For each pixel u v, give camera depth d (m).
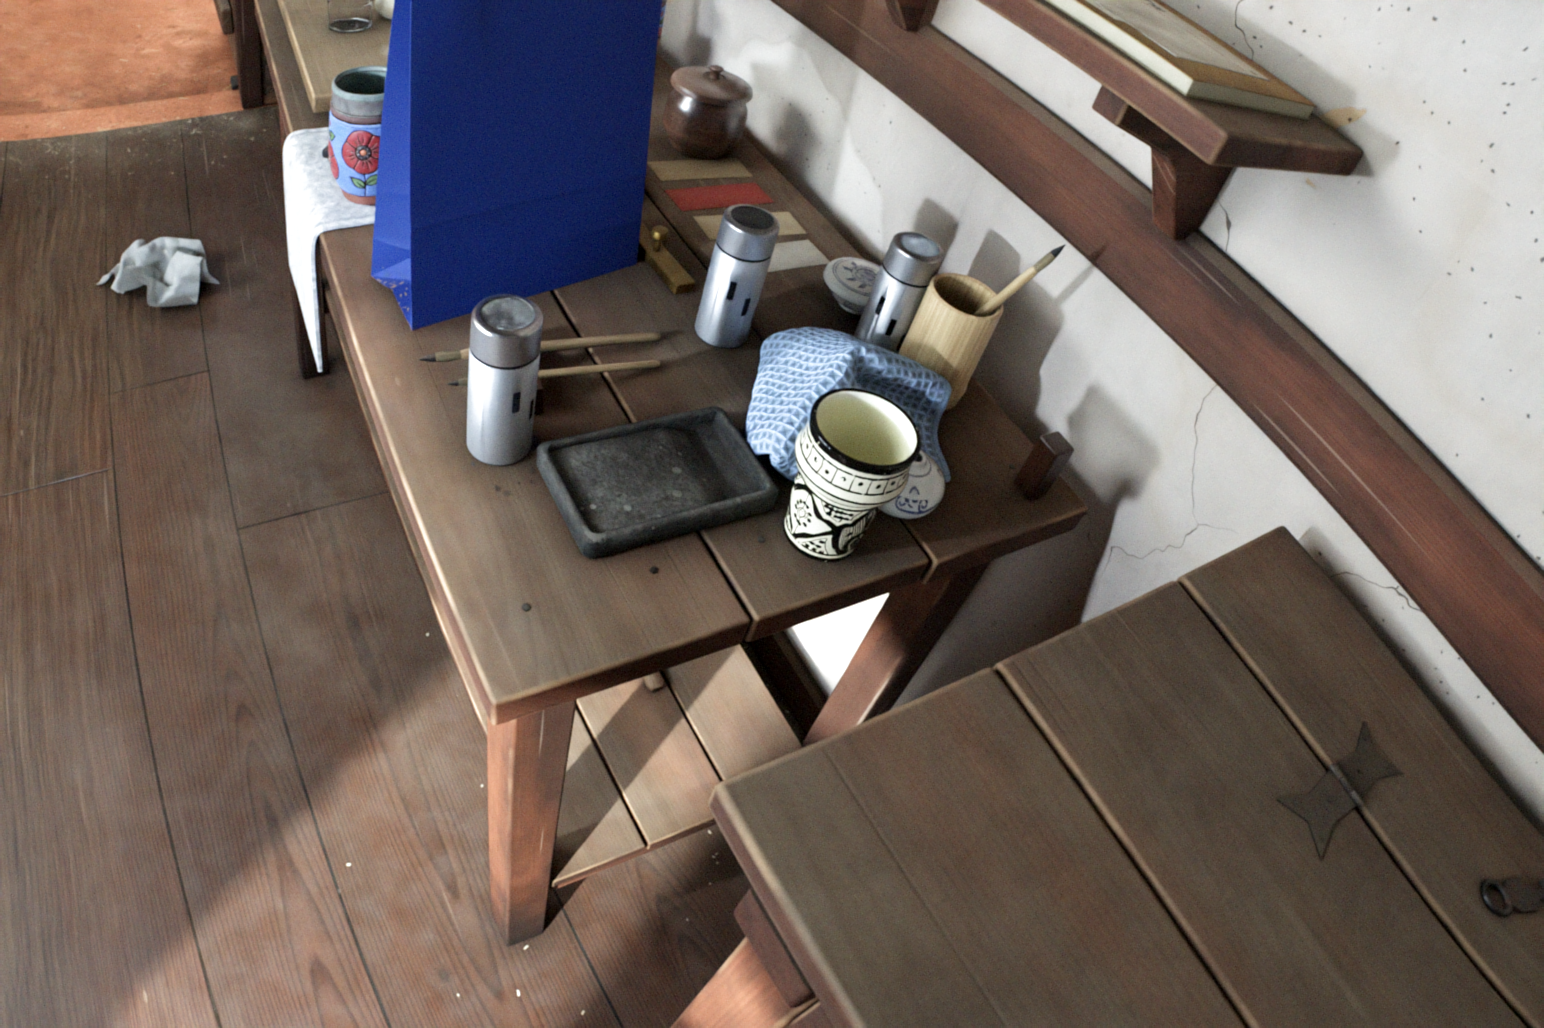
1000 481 0.823
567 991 1.121
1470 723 0.590
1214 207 0.688
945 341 0.803
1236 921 0.428
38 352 1.561
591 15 0.692
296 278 1.013
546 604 0.626
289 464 1.554
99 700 1.180
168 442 1.512
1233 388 0.705
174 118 2.204
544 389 0.760
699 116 1.024
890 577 0.724
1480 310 0.526
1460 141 0.507
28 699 1.144
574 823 1.078
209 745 1.195
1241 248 0.678
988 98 0.840
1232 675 0.542
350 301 0.775
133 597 1.303
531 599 0.626
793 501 0.690
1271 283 0.664
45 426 1.456
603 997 1.128
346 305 0.771
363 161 0.809
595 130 0.769
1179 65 0.495
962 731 0.470
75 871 1.020
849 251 1.017
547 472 0.679
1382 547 0.620
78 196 1.898
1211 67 0.522
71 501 1.376
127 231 1.854
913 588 0.949
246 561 1.406
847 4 0.965
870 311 0.855
